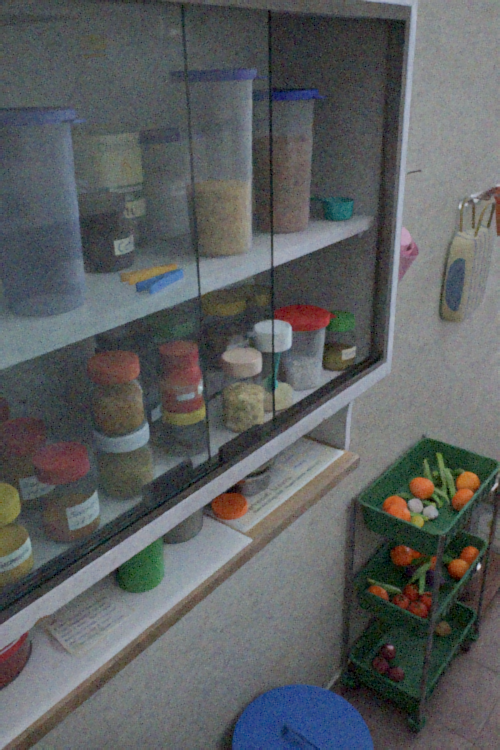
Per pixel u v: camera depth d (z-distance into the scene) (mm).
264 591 1655
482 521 2758
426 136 1722
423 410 2208
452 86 1767
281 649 1816
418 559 2177
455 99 1801
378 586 2067
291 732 1619
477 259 2013
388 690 2098
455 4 1665
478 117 1954
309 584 1852
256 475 1137
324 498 1788
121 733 1333
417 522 1895
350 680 2190
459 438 2594
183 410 856
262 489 1155
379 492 1995
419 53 1584
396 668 2168
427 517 1942
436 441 2182
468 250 1957
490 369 2687
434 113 1724
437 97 1715
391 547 2206
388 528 1861
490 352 2629
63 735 1196
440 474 2059
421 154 1725
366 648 2253
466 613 2347
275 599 1713
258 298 1180
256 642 1691
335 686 2193
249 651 1673
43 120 595
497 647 2401
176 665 1428
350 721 1646
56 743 1187
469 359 2448
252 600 1618
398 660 2254
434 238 1924
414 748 2054
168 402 856
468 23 1748
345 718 1654
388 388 1938
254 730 1630
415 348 2021
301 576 1799
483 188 2127
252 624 1650
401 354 1950
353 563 2065
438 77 1691
